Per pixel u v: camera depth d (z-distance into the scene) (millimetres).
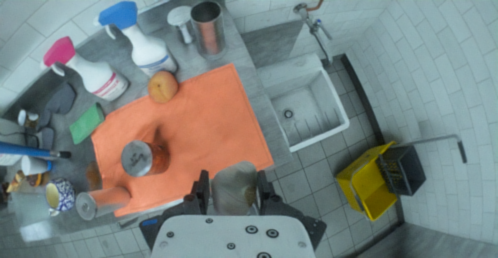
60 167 465
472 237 522
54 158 468
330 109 1261
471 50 429
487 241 390
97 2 345
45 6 246
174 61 486
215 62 522
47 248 1183
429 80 759
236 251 98
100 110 486
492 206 405
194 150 486
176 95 502
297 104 1424
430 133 857
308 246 104
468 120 561
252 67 522
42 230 425
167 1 444
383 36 969
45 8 251
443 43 577
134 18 287
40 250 1167
